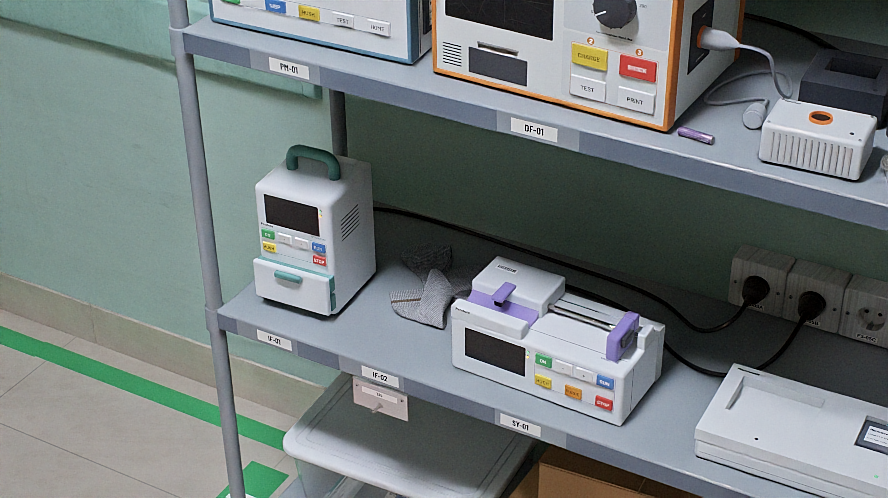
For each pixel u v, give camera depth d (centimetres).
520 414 194.2
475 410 197.6
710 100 171.6
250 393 285.7
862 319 205.6
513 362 195.7
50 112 274.7
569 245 228.4
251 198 259.1
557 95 170.0
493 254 226.4
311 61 181.7
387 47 180.2
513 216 231.2
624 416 191.5
